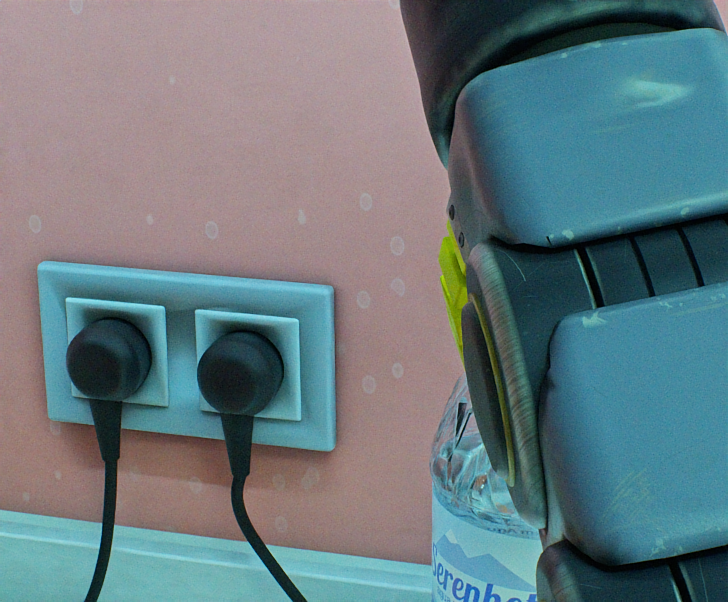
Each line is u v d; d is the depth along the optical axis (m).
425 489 0.900
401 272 0.865
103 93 0.877
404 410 0.889
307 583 0.916
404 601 0.904
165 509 0.947
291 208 0.870
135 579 0.945
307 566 0.923
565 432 0.263
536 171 0.286
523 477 0.277
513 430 0.275
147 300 0.897
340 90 0.843
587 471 0.258
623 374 0.264
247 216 0.878
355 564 0.923
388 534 0.915
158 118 0.873
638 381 0.264
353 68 0.837
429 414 0.886
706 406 0.261
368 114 0.843
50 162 0.898
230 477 0.929
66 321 0.914
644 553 0.250
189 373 0.904
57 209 0.906
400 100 0.836
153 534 0.954
